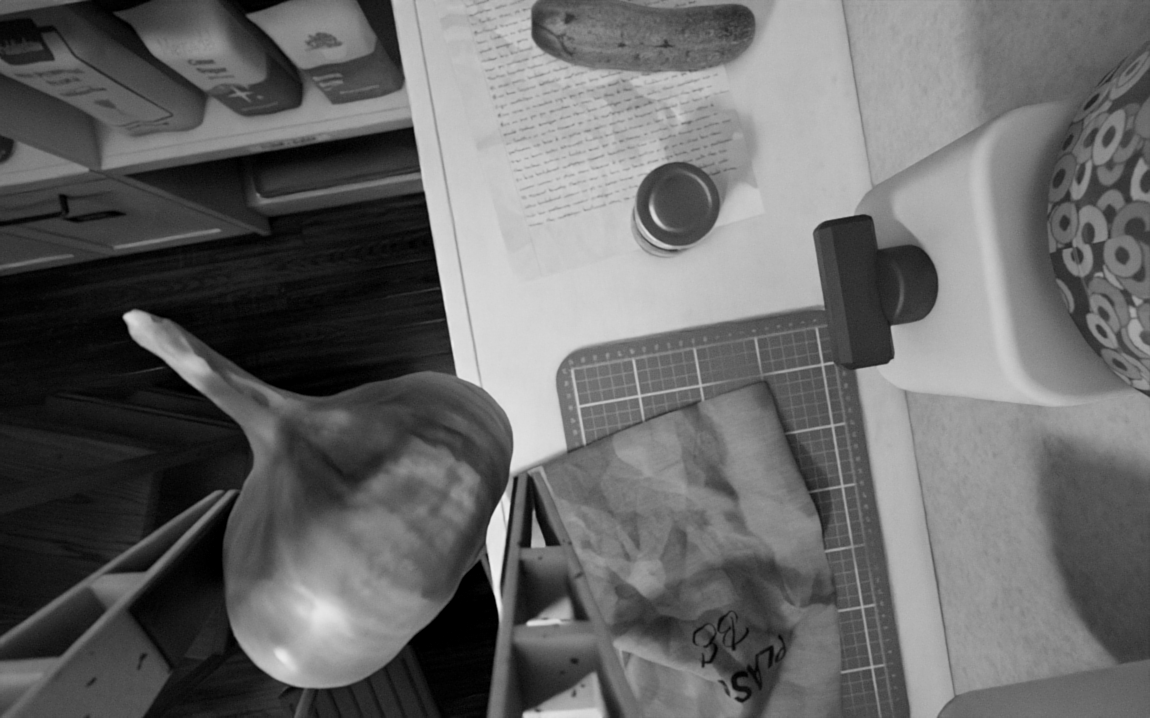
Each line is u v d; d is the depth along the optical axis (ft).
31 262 3.782
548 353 1.251
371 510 0.228
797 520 1.189
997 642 1.099
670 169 1.096
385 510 0.231
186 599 0.253
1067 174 0.373
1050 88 0.785
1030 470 0.940
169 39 2.030
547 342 1.250
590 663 0.210
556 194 1.245
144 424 3.217
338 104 2.601
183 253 4.035
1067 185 0.372
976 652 1.171
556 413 1.253
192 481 3.225
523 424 1.252
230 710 4.085
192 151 2.598
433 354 4.062
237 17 2.138
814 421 1.247
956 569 1.190
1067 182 0.372
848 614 1.254
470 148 1.243
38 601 2.507
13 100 2.219
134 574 0.239
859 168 1.251
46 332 4.033
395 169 3.739
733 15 1.118
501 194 1.244
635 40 1.117
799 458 1.248
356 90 2.513
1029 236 0.443
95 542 2.506
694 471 1.219
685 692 1.229
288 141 2.637
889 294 0.524
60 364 4.037
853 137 1.250
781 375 1.245
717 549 1.244
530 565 0.243
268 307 4.046
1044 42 0.782
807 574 1.232
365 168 3.739
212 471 3.225
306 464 0.236
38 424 2.581
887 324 0.539
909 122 1.096
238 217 3.655
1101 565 0.834
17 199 2.787
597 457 1.224
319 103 2.601
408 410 0.258
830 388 1.246
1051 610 0.946
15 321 4.030
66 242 3.500
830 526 1.251
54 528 2.503
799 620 1.202
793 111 1.248
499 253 1.246
